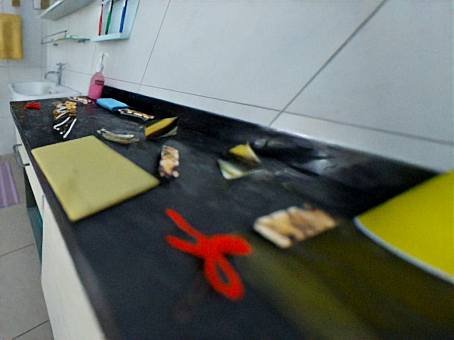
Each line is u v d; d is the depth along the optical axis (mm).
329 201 191
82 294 198
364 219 162
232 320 104
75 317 244
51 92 1010
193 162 259
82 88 837
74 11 797
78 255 147
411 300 113
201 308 109
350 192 204
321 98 231
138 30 485
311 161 238
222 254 139
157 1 421
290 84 253
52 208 213
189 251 141
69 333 300
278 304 111
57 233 269
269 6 260
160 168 223
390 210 148
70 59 911
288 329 101
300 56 241
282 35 253
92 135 344
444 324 103
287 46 250
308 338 98
